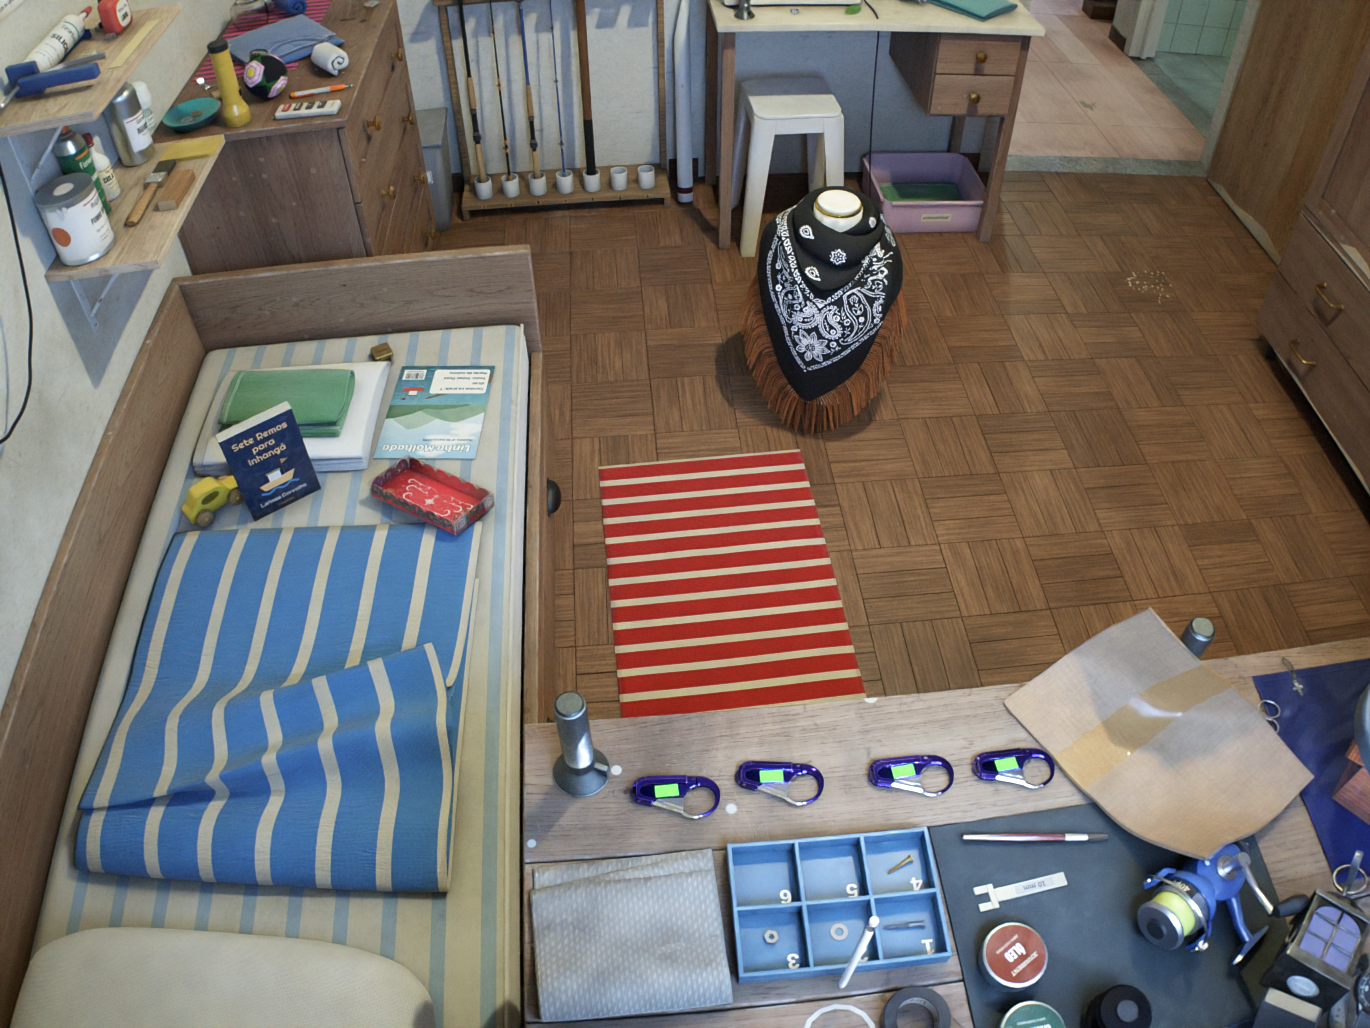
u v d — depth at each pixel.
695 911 0.884
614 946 0.852
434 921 1.323
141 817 1.343
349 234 2.147
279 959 1.168
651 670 2.096
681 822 0.953
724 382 2.694
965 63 2.654
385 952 1.291
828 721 1.025
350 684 1.475
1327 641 2.100
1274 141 3.005
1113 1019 0.764
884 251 2.265
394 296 2.130
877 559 2.290
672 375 2.715
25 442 1.472
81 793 1.436
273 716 1.455
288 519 1.816
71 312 1.631
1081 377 2.706
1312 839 0.907
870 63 3.126
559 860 0.931
